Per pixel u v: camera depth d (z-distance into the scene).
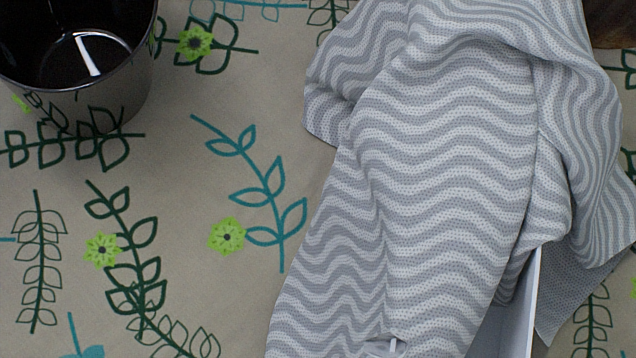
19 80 0.926
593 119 0.822
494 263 0.785
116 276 0.921
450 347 0.782
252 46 0.965
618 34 0.951
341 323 0.857
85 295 0.917
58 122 0.900
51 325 0.912
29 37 0.938
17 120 0.950
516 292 0.855
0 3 0.885
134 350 0.907
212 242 0.927
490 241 0.782
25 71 0.944
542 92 0.807
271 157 0.944
